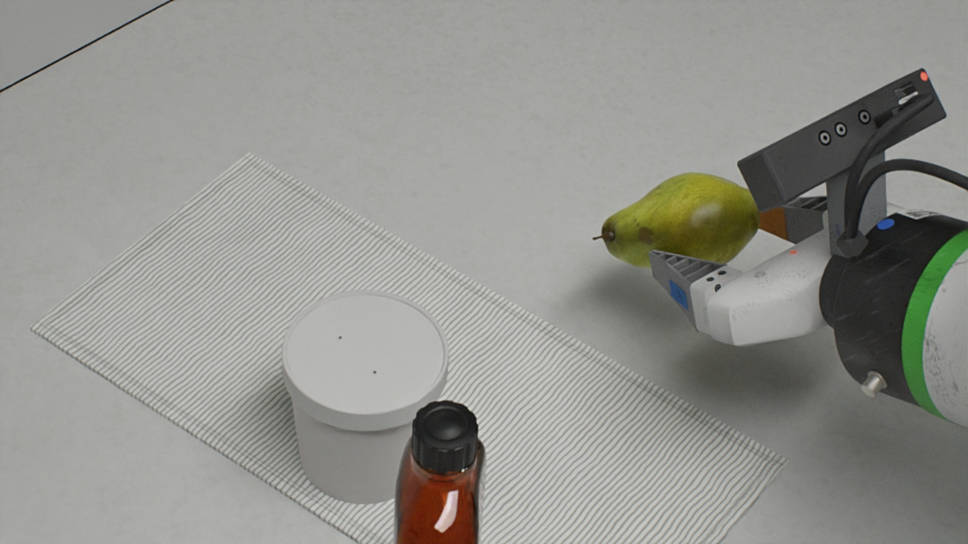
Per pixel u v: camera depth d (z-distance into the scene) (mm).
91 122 1477
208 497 1254
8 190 1426
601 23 1579
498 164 1466
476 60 1542
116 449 1276
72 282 1370
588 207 1441
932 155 1493
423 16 1575
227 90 1507
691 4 1599
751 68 1550
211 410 1296
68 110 1484
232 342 1335
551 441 1291
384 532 1237
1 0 1449
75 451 1273
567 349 1344
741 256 1415
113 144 1462
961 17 1603
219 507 1249
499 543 1236
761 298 1174
